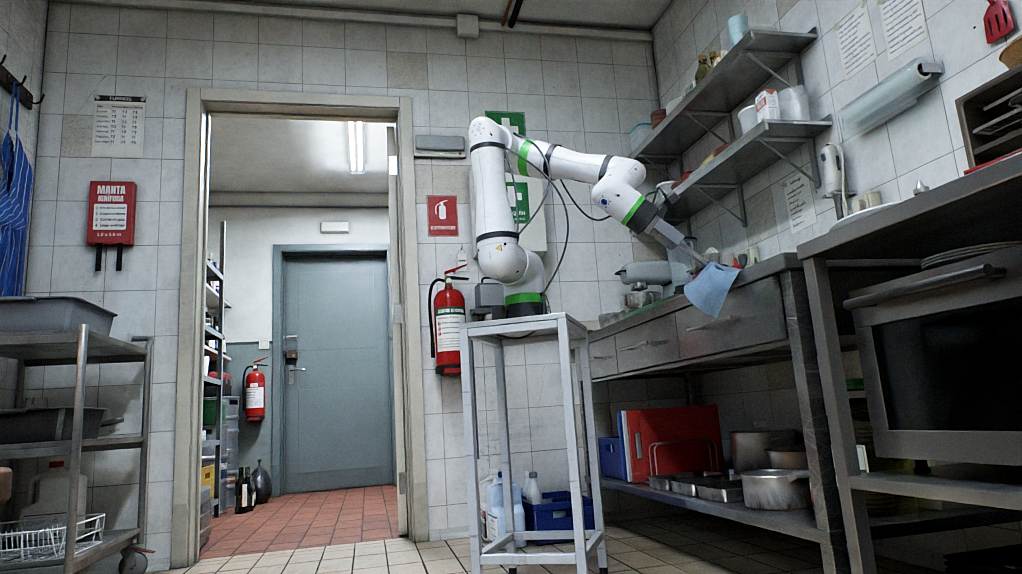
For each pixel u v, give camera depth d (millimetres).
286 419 5569
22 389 2562
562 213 3340
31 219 2796
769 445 2322
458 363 2899
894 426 1317
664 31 3523
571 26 3580
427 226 3170
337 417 5659
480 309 2988
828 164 2198
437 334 2940
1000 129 1428
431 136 3211
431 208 3191
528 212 3148
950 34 1819
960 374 1168
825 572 1447
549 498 3030
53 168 2857
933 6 1871
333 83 3216
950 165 1828
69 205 2840
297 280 5825
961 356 1166
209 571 2538
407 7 3336
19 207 2532
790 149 2474
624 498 3107
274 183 5575
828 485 1456
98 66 2987
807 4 2396
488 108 3370
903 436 1292
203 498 3069
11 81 2629
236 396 4938
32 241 2779
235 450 4859
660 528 2795
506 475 2210
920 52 1917
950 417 1190
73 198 2849
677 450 2612
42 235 2792
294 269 5839
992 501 1041
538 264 2095
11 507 2470
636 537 2637
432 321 3081
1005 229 1306
